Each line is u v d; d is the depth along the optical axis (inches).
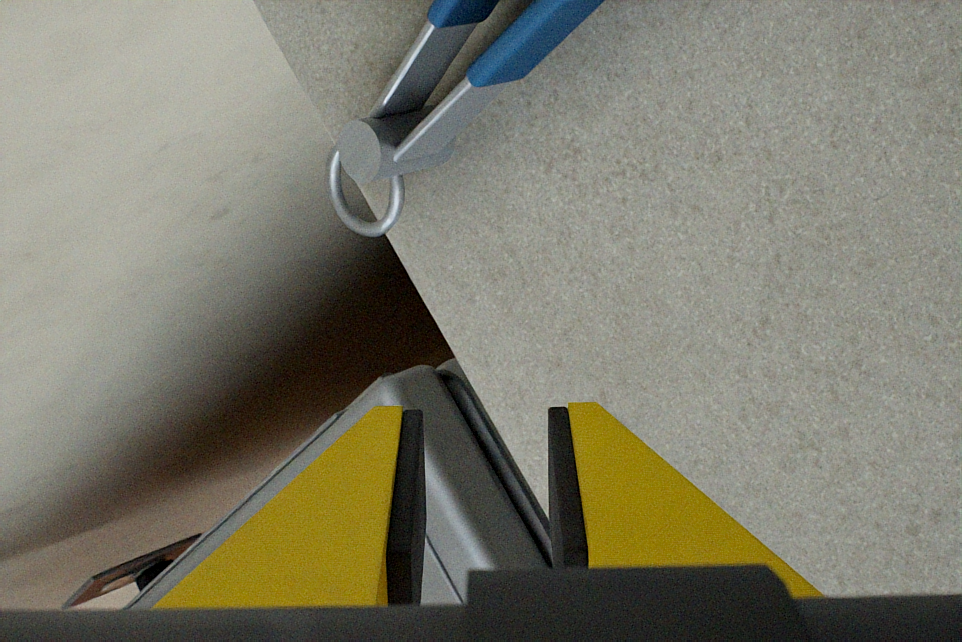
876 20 14.40
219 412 45.41
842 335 15.42
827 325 15.51
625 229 16.97
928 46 14.11
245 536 5.10
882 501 15.54
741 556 4.87
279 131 29.11
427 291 19.29
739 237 15.99
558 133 17.30
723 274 16.23
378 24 18.81
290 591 4.71
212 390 42.86
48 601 57.04
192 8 23.18
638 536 5.03
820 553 16.20
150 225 29.91
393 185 18.29
